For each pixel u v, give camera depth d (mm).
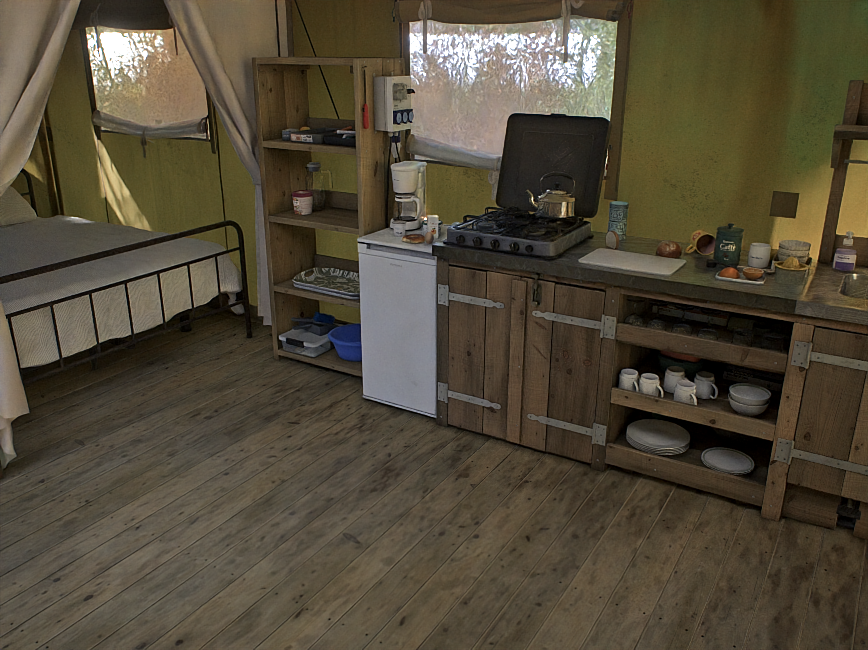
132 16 4736
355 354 4135
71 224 4983
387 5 3841
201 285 4336
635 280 2871
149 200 5225
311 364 4303
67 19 3024
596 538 2792
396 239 3552
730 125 3176
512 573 2606
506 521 2891
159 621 2387
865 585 2552
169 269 4067
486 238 3174
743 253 3168
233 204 4812
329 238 4484
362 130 3614
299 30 4163
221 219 4906
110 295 3850
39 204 5645
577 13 3297
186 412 3741
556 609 2441
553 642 2306
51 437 3501
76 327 3710
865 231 3031
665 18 3184
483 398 3442
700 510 2961
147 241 3914
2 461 3182
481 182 3855
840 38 2888
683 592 2517
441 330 3445
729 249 2978
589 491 3085
